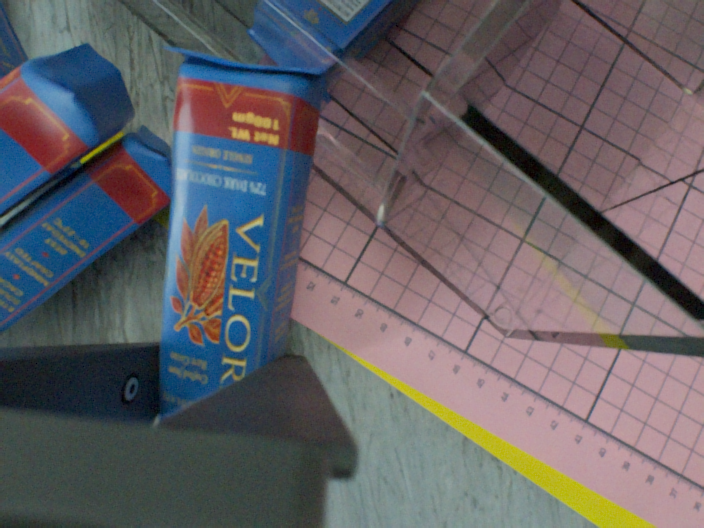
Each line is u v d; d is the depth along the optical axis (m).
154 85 0.148
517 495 0.136
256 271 0.098
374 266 0.140
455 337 0.138
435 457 0.136
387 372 0.136
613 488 0.134
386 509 0.134
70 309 0.138
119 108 0.108
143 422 0.107
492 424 0.135
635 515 0.136
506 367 0.137
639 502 0.134
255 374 0.073
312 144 0.107
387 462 0.136
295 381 0.070
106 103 0.101
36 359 0.065
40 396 0.067
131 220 0.113
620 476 0.134
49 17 0.150
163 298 0.105
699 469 0.135
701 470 0.135
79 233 0.108
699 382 0.139
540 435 0.135
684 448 0.136
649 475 0.135
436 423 0.138
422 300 0.139
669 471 0.135
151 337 0.138
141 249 0.141
